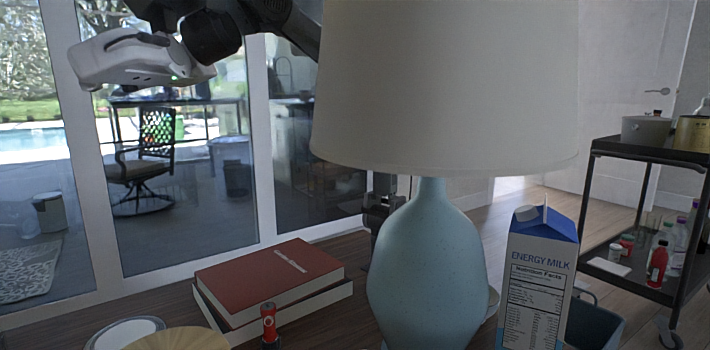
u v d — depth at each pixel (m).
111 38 0.372
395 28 0.323
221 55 0.447
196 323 0.648
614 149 1.535
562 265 0.458
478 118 0.316
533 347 0.499
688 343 1.541
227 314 0.593
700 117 1.415
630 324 1.661
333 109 0.381
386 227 0.500
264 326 0.559
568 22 0.338
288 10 0.526
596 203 3.264
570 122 0.357
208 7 0.407
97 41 0.371
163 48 0.427
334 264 0.723
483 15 0.305
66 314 0.674
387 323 0.483
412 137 0.328
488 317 0.622
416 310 0.452
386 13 0.327
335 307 0.691
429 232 0.458
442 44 0.311
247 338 0.602
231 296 0.618
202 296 0.673
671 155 1.380
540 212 0.498
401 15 0.320
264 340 0.563
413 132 0.327
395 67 0.327
